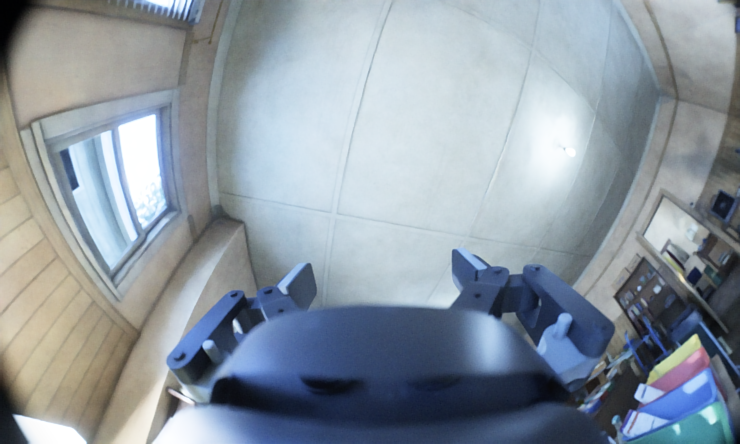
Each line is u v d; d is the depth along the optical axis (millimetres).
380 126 1375
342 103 1265
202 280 1025
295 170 1484
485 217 1840
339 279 2108
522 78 1158
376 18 931
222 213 1565
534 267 74
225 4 551
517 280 79
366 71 1150
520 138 1445
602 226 2192
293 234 1781
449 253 2031
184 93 701
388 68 1154
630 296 1477
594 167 1597
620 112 1152
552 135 1417
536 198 1774
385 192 1643
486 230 1923
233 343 57
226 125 1199
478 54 1083
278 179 1504
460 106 1315
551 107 1271
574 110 1255
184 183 1008
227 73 971
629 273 1576
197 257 1148
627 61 720
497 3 793
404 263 2048
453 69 1162
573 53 917
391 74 1179
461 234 1919
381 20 938
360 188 1610
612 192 1828
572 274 2755
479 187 1673
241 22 754
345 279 2113
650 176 1343
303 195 1598
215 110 1097
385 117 1343
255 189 1523
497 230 1937
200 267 1096
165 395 321
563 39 859
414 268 2097
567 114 1288
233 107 1137
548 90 1185
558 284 58
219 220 1567
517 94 1240
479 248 2039
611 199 1900
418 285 2245
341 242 1861
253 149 1348
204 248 1247
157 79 423
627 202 1911
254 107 1178
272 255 1894
